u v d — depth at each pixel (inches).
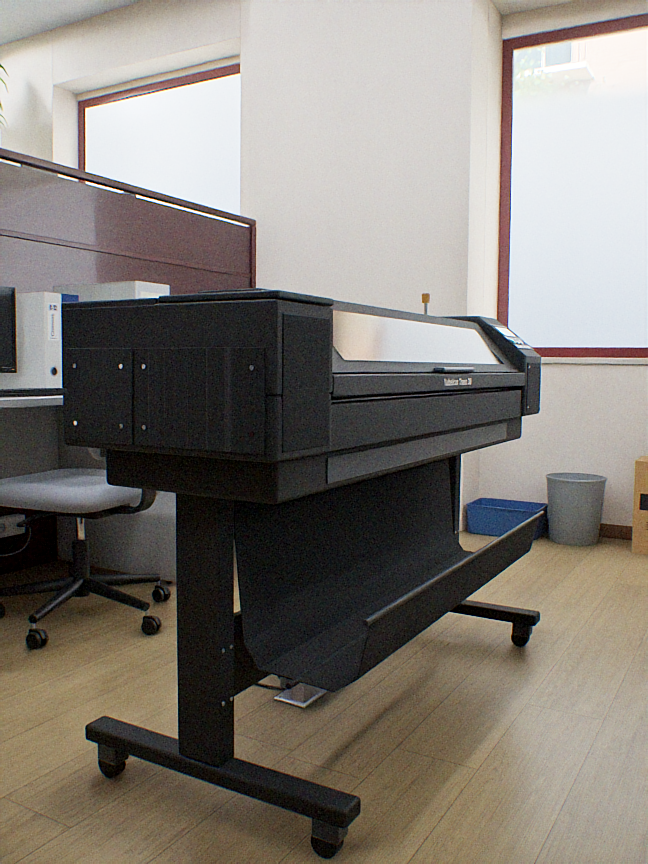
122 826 55.20
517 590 116.15
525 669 85.49
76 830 54.56
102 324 50.86
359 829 55.32
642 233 155.88
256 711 74.50
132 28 205.17
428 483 88.36
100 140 227.35
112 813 56.82
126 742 59.58
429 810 57.81
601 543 147.78
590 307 161.95
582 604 109.32
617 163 157.30
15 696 76.79
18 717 72.18
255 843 53.50
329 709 75.13
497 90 164.79
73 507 89.86
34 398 91.22
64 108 225.60
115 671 83.72
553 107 162.83
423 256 158.14
